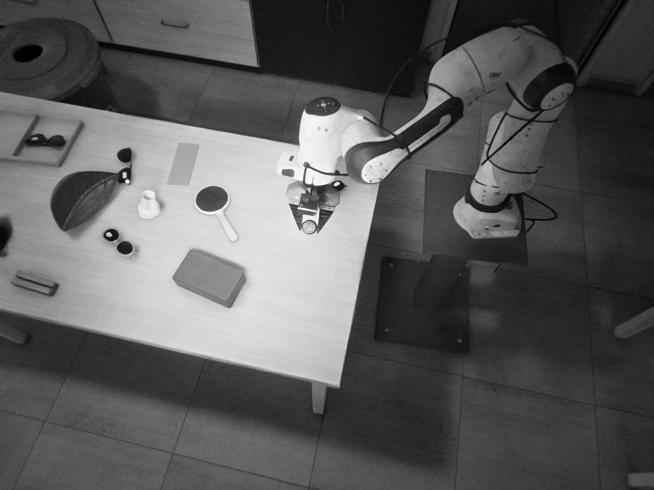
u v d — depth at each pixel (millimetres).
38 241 1424
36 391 2070
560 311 2281
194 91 2980
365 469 1933
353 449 1969
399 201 2586
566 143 2803
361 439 1989
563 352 2182
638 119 2904
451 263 1783
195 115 2880
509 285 2345
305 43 2705
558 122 2885
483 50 879
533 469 1940
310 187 1036
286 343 1278
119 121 1664
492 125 1284
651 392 2097
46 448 1958
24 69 2000
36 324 2220
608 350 2189
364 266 2388
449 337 2198
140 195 1510
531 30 949
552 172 2695
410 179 2660
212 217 1472
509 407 2059
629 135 2840
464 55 890
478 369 2139
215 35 2798
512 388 2099
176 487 1893
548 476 1928
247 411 2039
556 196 2614
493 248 1496
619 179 2676
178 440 1979
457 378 2118
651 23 2601
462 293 2308
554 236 2487
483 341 2203
